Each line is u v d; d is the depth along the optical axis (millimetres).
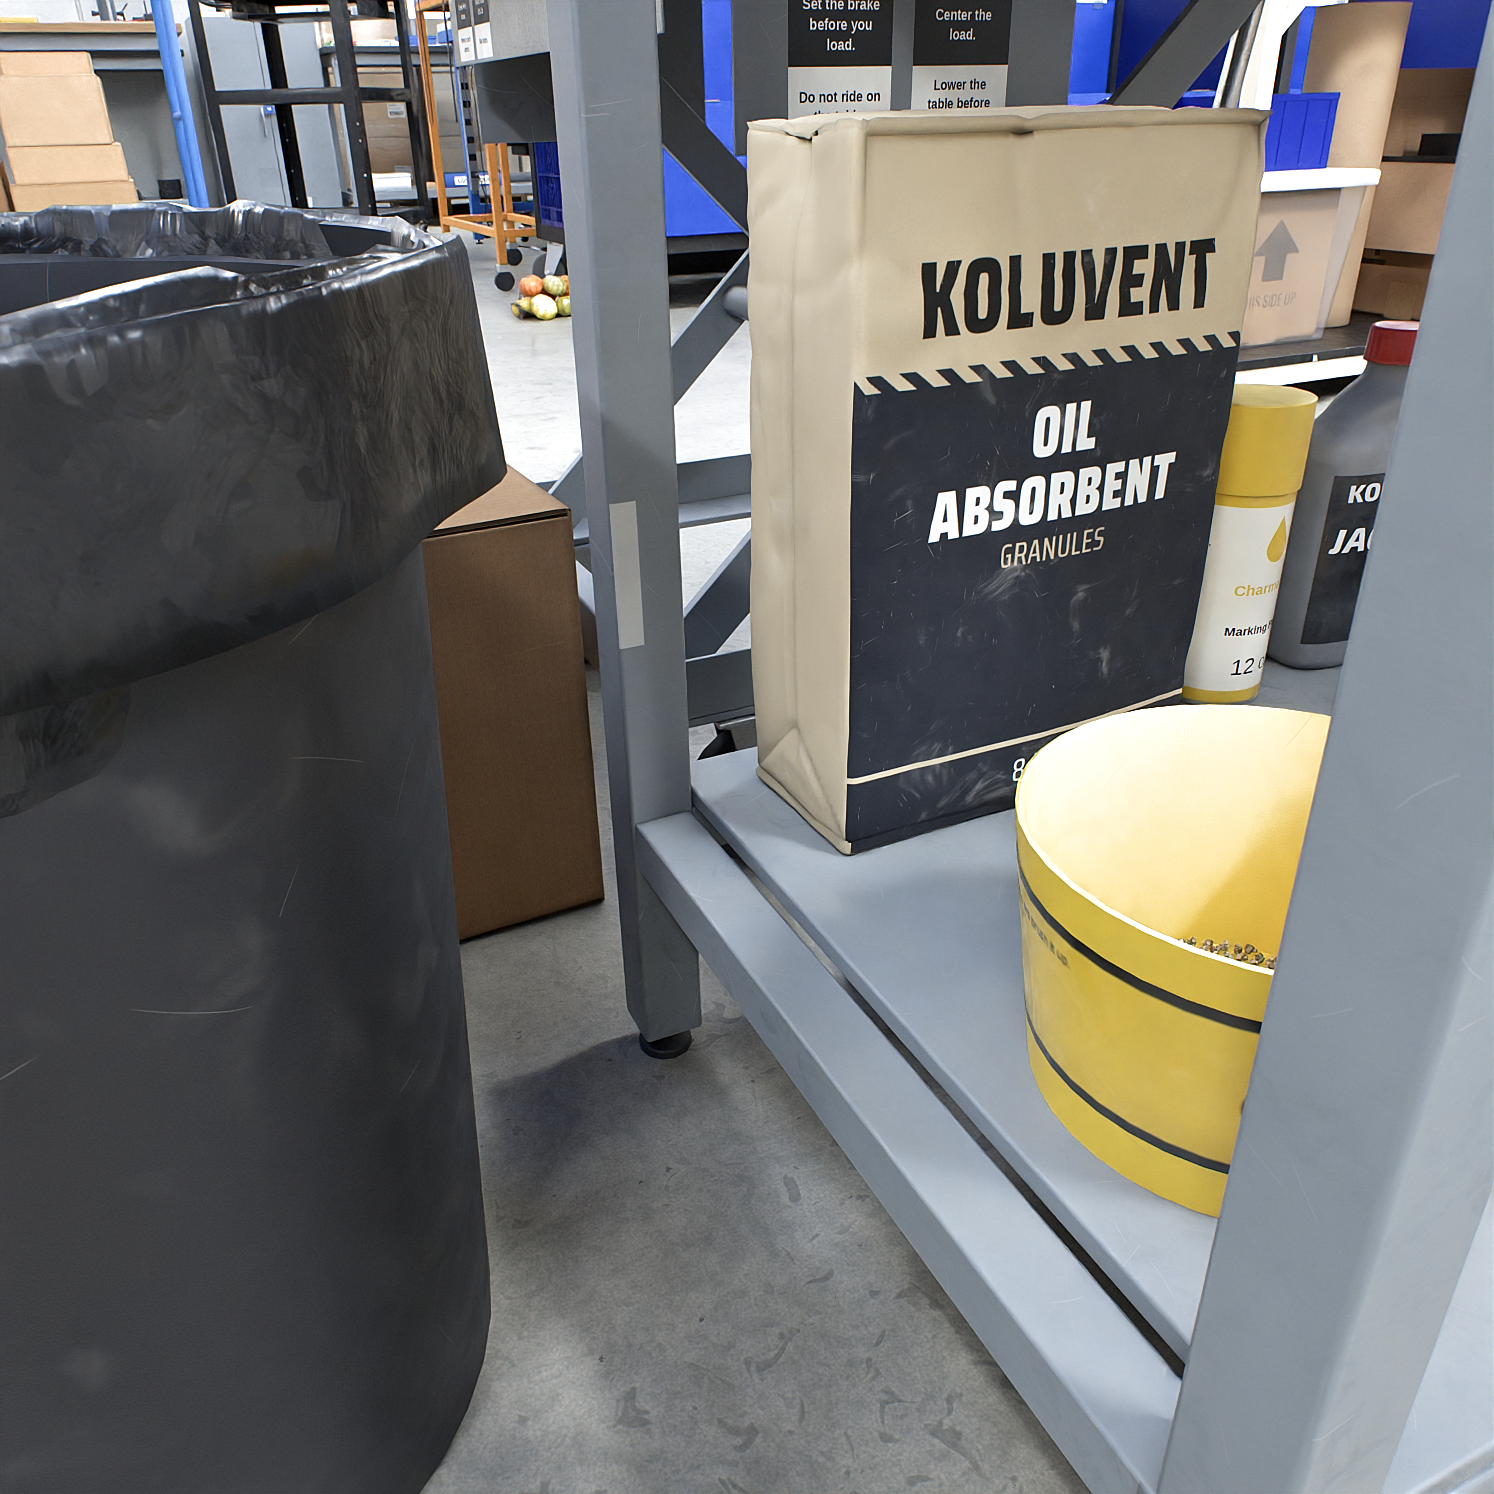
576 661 879
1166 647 704
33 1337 381
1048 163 547
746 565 964
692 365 1266
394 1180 480
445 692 842
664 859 686
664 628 676
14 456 262
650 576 659
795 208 557
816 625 621
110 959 344
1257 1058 283
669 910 694
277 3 5360
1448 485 210
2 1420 392
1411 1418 374
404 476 370
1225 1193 304
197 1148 389
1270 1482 311
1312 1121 271
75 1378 396
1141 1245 433
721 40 4289
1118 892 567
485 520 813
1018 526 614
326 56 6696
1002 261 551
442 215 4953
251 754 359
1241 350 2459
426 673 466
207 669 338
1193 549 681
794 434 593
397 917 449
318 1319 459
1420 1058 241
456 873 905
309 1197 435
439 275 386
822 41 717
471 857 905
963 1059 519
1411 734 227
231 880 366
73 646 285
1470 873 222
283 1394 458
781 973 593
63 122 3318
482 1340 611
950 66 756
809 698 648
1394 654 227
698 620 966
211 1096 386
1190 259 598
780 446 609
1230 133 587
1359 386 805
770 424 615
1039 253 557
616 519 637
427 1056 491
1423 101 2771
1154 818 558
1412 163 2646
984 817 695
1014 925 603
